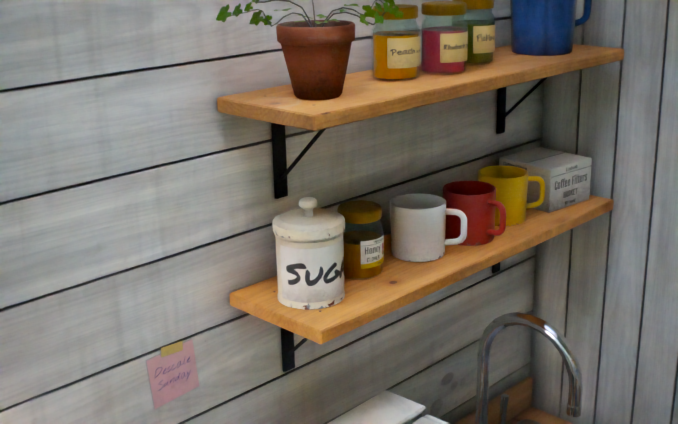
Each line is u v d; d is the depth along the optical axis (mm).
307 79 1123
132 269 1138
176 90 1129
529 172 1590
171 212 1162
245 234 1264
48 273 1051
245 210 1254
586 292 1784
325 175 1355
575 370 1470
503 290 1790
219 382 1284
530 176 1527
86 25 1021
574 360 1470
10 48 962
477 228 1411
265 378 1350
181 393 1235
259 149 1250
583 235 1758
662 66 1562
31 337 1051
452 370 1715
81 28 1018
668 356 1685
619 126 1648
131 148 1099
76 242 1070
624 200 1676
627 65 1608
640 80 1597
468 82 1251
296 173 1311
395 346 1569
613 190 1689
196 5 1125
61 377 1092
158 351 1193
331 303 1204
